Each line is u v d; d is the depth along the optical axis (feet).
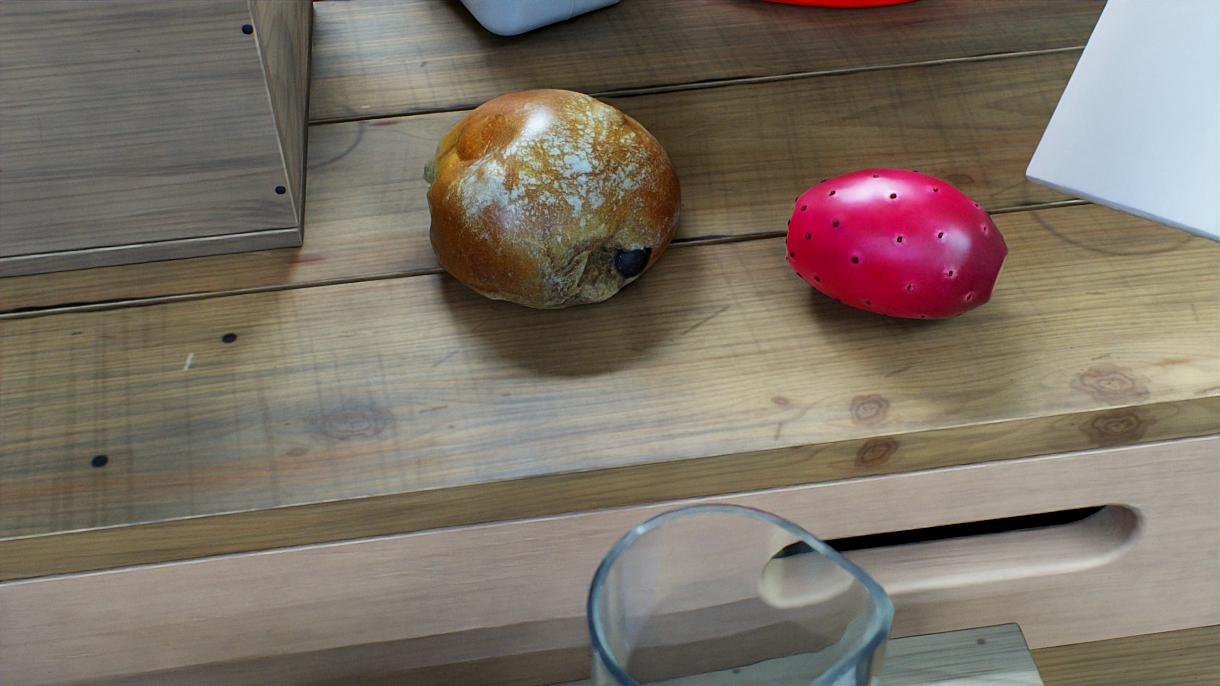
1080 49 2.254
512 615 1.769
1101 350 1.733
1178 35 0.986
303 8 2.243
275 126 1.792
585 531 1.680
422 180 2.030
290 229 1.902
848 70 2.221
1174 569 1.898
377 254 1.908
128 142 1.778
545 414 1.676
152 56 1.704
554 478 1.611
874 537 2.163
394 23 2.360
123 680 1.749
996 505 1.754
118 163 1.796
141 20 1.671
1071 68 2.204
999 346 1.743
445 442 1.647
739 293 1.829
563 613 1.780
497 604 1.750
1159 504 1.798
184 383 1.732
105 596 1.641
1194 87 0.977
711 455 1.623
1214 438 1.727
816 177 2.011
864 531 1.753
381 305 1.830
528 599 1.752
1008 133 2.079
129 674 1.743
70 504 1.591
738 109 2.144
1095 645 2.000
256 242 1.907
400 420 1.675
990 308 1.795
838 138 2.081
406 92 2.203
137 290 1.865
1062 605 1.918
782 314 1.797
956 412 1.661
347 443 1.650
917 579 1.854
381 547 1.650
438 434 1.657
